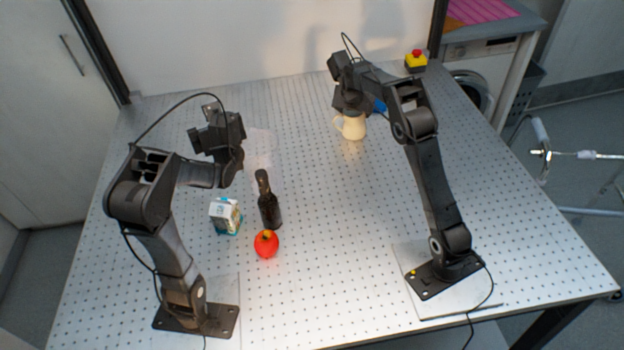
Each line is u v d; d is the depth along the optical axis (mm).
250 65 1502
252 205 1095
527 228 980
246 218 1064
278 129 1326
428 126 774
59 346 849
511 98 1965
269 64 1513
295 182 1146
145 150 1296
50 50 1422
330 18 1418
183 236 1035
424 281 860
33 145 1707
